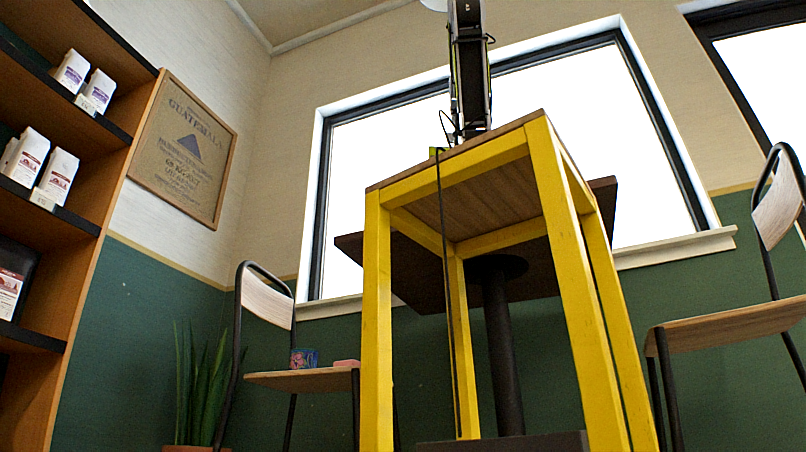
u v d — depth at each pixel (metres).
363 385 0.592
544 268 1.242
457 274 0.896
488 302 1.165
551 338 1.494
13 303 1.007
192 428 1.504
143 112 1.487
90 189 1.391
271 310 1.497
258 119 2.772
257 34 2.890
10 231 1.200
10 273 1.016
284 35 2.976
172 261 1.900
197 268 2.036
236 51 2.682
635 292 1.455
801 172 0.823
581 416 1.346
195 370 1.604
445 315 1.681
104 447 1.395
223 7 2.625
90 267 1.186
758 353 1.220
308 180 2.326
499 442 0.508
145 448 1.551
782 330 0.961
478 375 1.531
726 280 1.353
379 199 0.730
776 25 1.832
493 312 1.145
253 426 1.771
